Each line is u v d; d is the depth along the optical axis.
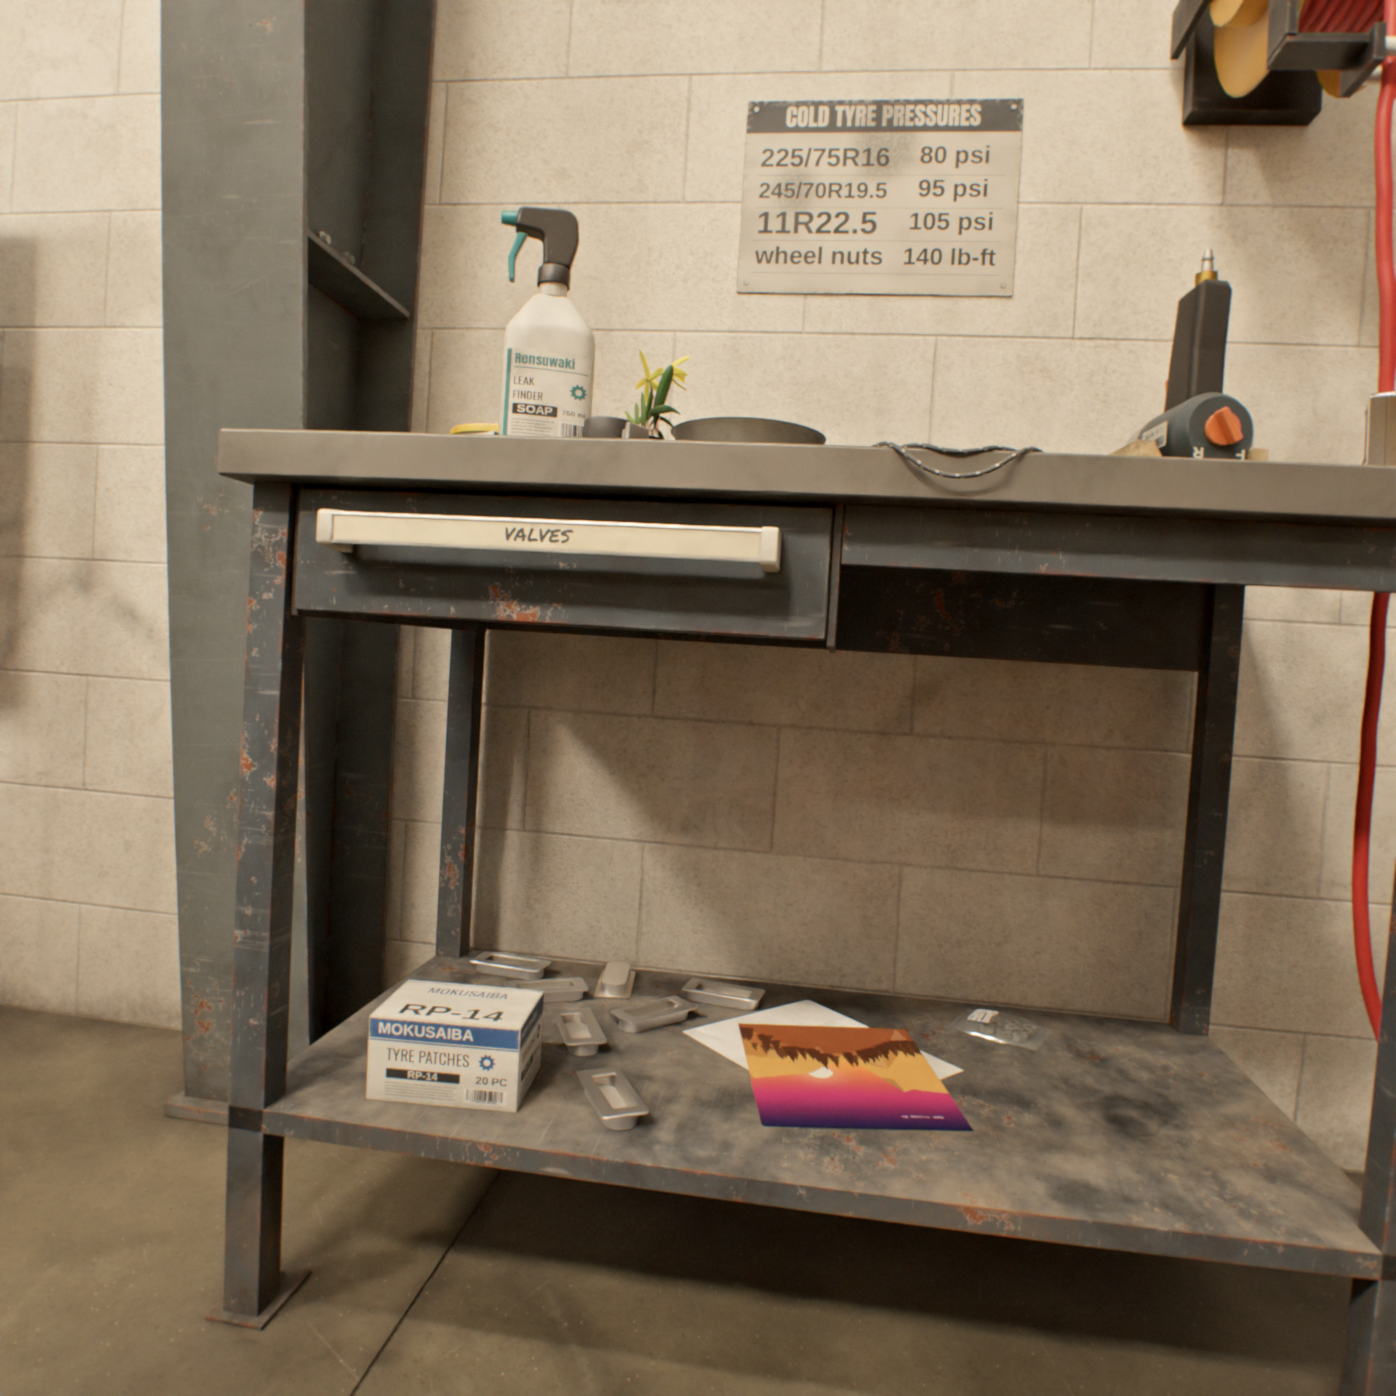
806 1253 1.113
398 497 0.898
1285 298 1.350
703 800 1.483
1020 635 1.326
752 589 0.854
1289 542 0.797
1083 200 1.385
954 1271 1.093
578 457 0.842
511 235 1.503
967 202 1.403
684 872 1.490
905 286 1.418
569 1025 1.193
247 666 0.923
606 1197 1.204
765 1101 1.020
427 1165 1.251
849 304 1.434
